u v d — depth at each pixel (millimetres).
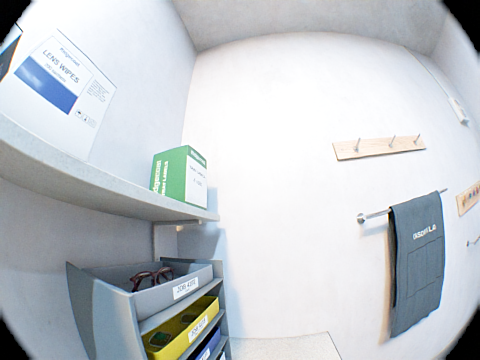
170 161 455
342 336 325
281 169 598
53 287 116
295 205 543
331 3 588
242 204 592
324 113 628
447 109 387
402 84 558
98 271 213
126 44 354
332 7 621
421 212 316
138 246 400
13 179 71
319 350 263
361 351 259
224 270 528
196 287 283
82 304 123
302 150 601
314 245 483
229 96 794
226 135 710
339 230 474
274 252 510
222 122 742
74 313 121
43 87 64
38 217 132
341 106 618
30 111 55
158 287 186
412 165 441
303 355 263
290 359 259
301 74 738
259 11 776
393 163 476
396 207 366
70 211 213
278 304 443
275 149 630
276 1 677
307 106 660
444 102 405
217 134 725
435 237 255
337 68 702
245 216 575
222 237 570
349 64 695
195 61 1047
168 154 467
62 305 116
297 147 610
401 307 232
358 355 254
